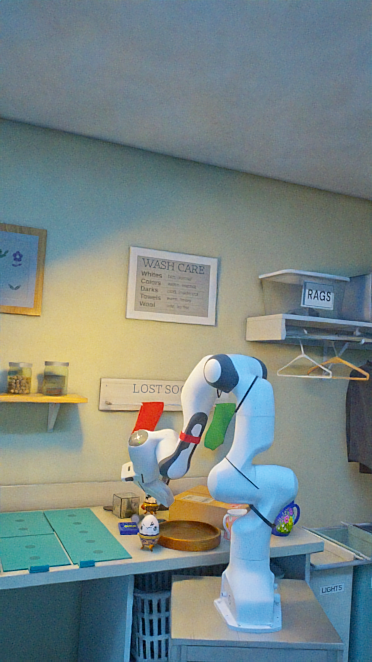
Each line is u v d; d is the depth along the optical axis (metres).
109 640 1.765
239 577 1.435
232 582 1.438
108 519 1.999
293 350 2.625
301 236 2.677
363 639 2.165
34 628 2.069
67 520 1.944
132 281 2.279
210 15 1.425
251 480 1.468
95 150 2.259
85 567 1.531
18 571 1.474
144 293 2.307
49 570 1.486
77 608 2.140
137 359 2.292
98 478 2.199
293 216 2.663
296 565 1.957
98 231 2.248
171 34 1.516
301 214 2.684
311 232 2.704
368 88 1.748
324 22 1.429
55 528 1.846
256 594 1.391
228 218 2.509
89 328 2.213
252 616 1.364
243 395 1.515
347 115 1.939
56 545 1.679
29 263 2.113
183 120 2.047
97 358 2.221
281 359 2.594
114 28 1.503
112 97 1.897
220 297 2.472
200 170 2.460
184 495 2.090
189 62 1.652
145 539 1.676
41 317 2.135
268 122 2.027
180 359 2.375
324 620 1.424
